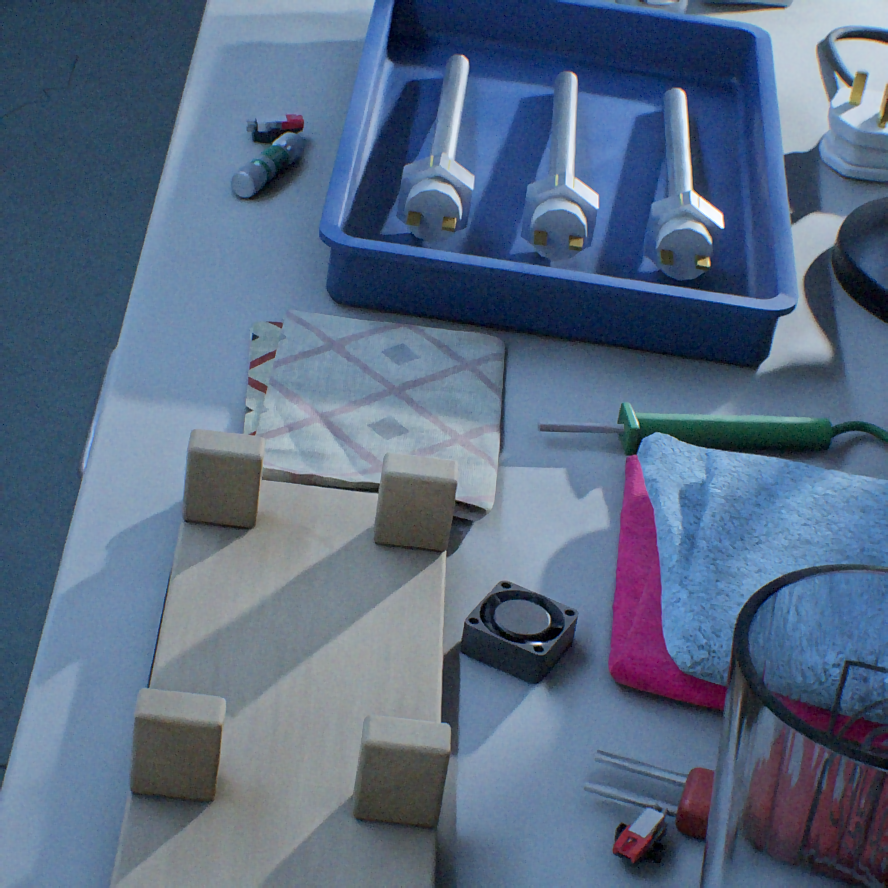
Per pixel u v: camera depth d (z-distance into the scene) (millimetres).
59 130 3112
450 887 756
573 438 983
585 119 1230
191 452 862
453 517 925
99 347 2687
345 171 1078
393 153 1170
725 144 1226
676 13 1279
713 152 1217
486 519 927
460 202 1080
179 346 1003
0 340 2672
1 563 2336
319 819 757
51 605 850
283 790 766
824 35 1370
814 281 1122
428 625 847
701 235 1069
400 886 736
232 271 1061
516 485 949
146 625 846
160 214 1095
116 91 3228
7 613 2274
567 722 831
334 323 1027
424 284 1035
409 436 959
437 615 852
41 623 2268
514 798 795
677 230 1069
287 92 1219
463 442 960
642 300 1031
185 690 800
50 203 2948
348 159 1088
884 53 1360
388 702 809
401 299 1041
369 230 1102
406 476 865
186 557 862
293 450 941
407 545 882
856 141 1206
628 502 940
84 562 871
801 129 1260
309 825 754
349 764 780
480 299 1037
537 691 843
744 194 1180
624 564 905
